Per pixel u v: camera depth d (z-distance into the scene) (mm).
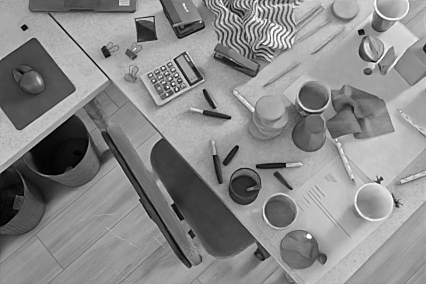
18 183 2178
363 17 1574
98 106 1715
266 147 1459
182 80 1500
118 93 2298
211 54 1543
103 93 2298
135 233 2121
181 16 1503
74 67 1534
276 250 1378
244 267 2080
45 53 1544
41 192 2173
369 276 2066
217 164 1431
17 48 1549
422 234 2112
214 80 1519
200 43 1553
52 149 2204
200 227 1675
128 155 1249
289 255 1344
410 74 1469
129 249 2103
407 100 1496
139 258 2093
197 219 1682
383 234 1388
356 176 1433
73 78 1524
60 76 1522
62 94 1506
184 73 1508
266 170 1440
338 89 1507
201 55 1542
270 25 1528
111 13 1584
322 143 1444
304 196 1418
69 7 1574
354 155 1450
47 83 1516
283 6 1561
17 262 2091
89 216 2143
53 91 1509
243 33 1557
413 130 1470
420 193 1419
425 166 1440
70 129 2149
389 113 1485
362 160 1446
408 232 2115
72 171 1918
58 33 1566
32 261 2092
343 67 1527
